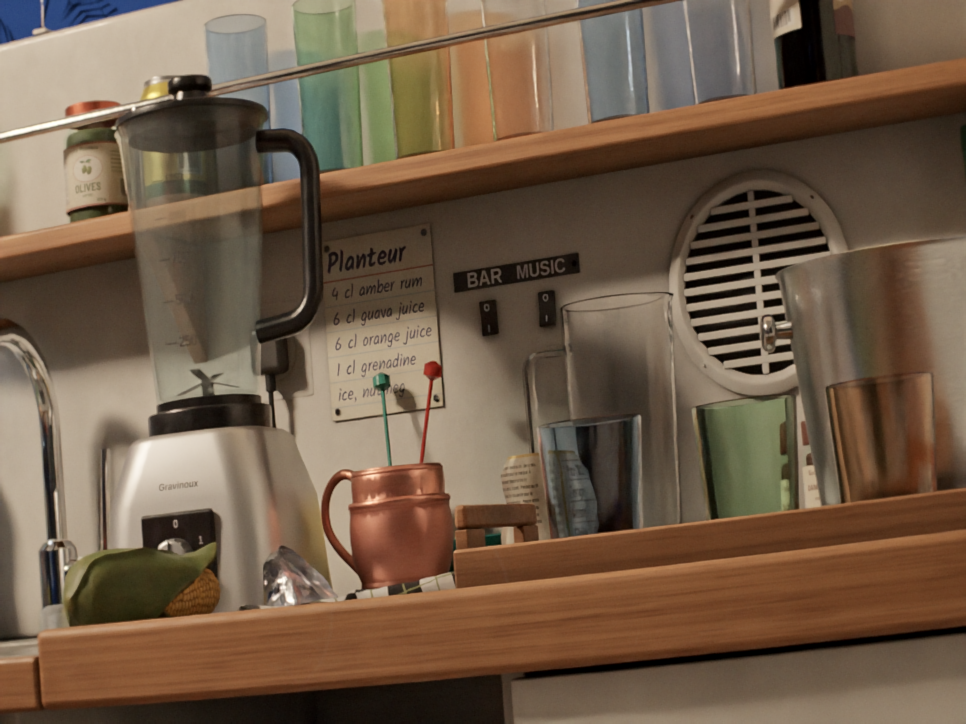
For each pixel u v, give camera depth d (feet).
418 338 6.086
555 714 3.972
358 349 6.152
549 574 4.073
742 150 5.782
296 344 6.229
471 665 3.983
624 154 5.653
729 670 3.857
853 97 5.286
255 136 5.434
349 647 4.074
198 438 5.212
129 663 4.246
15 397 6.577
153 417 5.348
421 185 5.777
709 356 5.753
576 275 5.934
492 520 4.358
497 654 3.965
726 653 5.755
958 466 4.549
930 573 3.683
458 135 6.085
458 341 6.050
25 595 6.526
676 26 5.868
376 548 5.163
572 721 3.959
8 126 6.642
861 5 5.682
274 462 5.283
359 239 6.169
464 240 6.060
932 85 5.215
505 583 4.004
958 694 3.704
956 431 4.547
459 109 6.088
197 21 6.413
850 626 3.730
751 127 5.463
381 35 6.189
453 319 6.060
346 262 6.180
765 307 5.721
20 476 6.555
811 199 5.671
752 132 5.534
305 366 6.215
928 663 3.726
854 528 3.877
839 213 5.675
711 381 5.779
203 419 5.268
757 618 3.791
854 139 5.671
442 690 6.046
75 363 6.503
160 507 5.178
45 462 6.302
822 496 4.774
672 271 5.807
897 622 3.700
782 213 5.695
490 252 6.030
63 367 6.518
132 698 4.242
